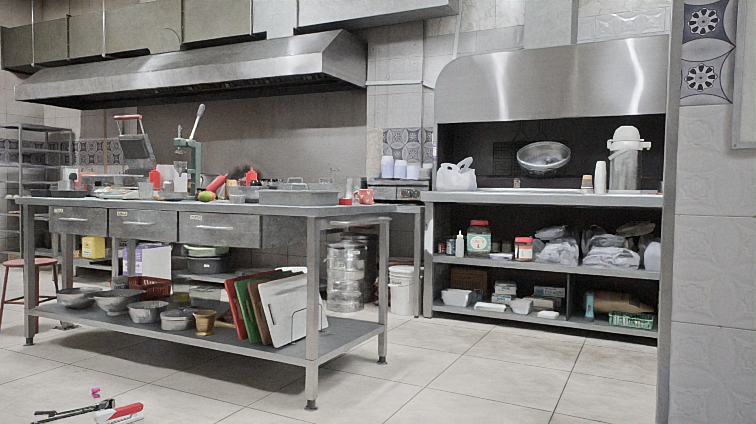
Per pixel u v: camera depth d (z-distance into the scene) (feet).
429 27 15.076
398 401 8.034
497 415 7.600
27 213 10.484
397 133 15.472
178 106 19.447
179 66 16.015
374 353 10.360
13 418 7.320
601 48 11.742
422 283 13.662
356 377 9.025
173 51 17.332
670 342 5.022
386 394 8.299
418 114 15.165
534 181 12.924
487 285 14.040
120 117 11.724
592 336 11.884
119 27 18.470
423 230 15.336
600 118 13.121
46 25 20.208
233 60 15.078
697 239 4.907
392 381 8.865
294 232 8.629
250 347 8.185
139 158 11.875
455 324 12.716
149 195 9.814
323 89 16.678
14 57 21.139
